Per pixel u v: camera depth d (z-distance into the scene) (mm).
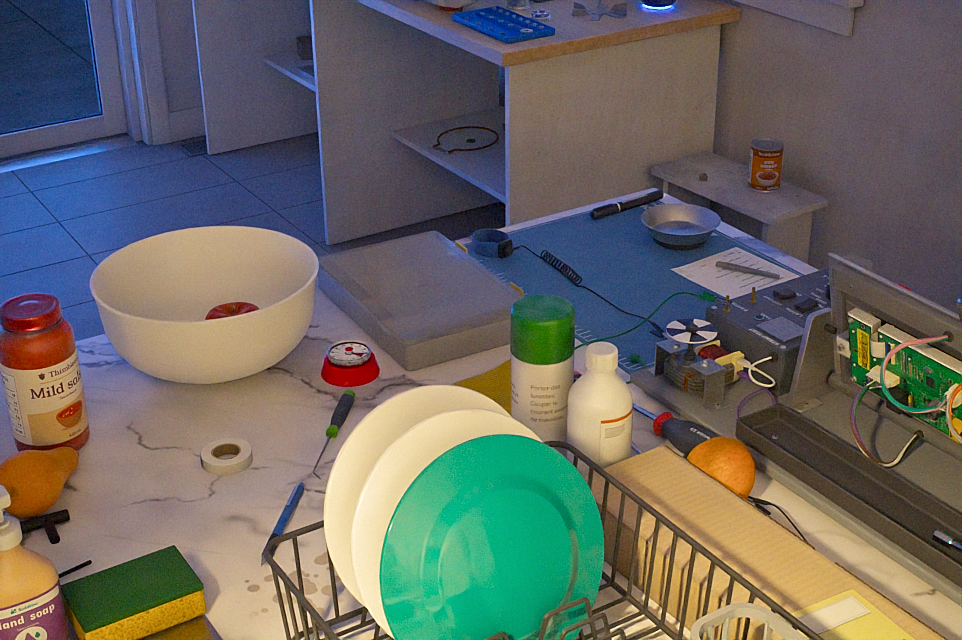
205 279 1765
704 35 3377
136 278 1715
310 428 1549
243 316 1530
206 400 1606
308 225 4363
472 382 1619
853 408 1410
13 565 1158
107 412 1584
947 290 3012
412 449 1139
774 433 1486
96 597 1229
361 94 4086
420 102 4206
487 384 1619
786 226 3200
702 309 1792
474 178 3838
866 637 1136
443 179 4362
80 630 1211
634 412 1572
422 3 3397
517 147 3202
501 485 1118
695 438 1469
